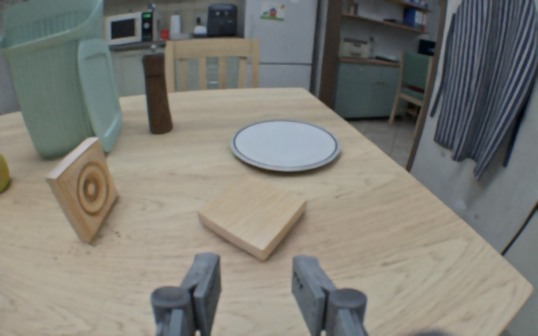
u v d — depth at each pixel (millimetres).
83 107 287
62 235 149
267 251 196
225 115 536
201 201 263
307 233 238
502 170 615
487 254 200
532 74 456
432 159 941
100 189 197
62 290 97
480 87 608
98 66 311
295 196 262
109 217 201
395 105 2577
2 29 794
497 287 155
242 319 140
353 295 71
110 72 374
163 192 264
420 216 270
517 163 558
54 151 260
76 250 143
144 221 212
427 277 183
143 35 1543
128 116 481
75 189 148
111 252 161
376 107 2699
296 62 1950
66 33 204
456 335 120
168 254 183
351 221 260
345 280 185
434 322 137
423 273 189
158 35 1747
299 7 1747
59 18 193
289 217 230
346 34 2695
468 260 197
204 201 264
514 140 562
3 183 145
